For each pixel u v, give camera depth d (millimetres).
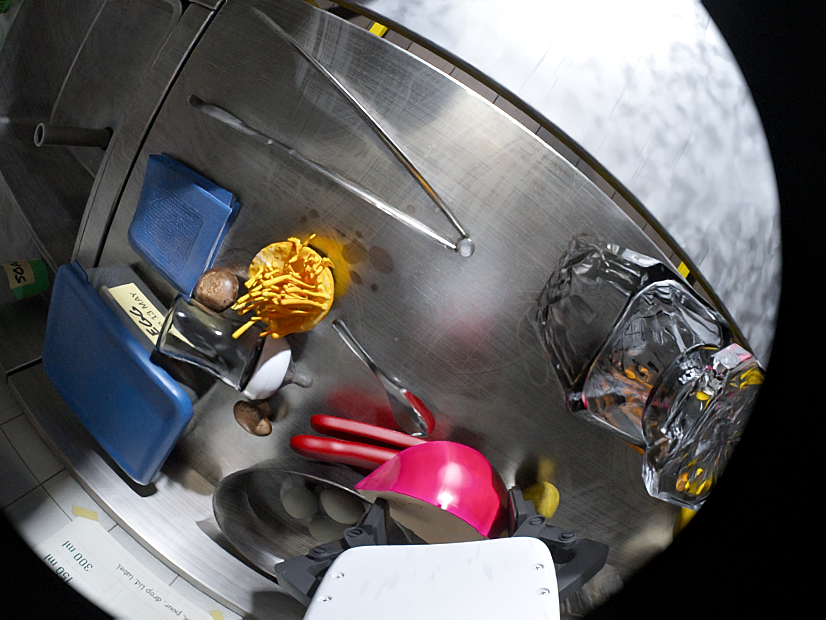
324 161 341
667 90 292
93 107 742
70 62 741
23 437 324
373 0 371
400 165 324
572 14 312
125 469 354
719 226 293
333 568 127
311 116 338
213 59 356
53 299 339
